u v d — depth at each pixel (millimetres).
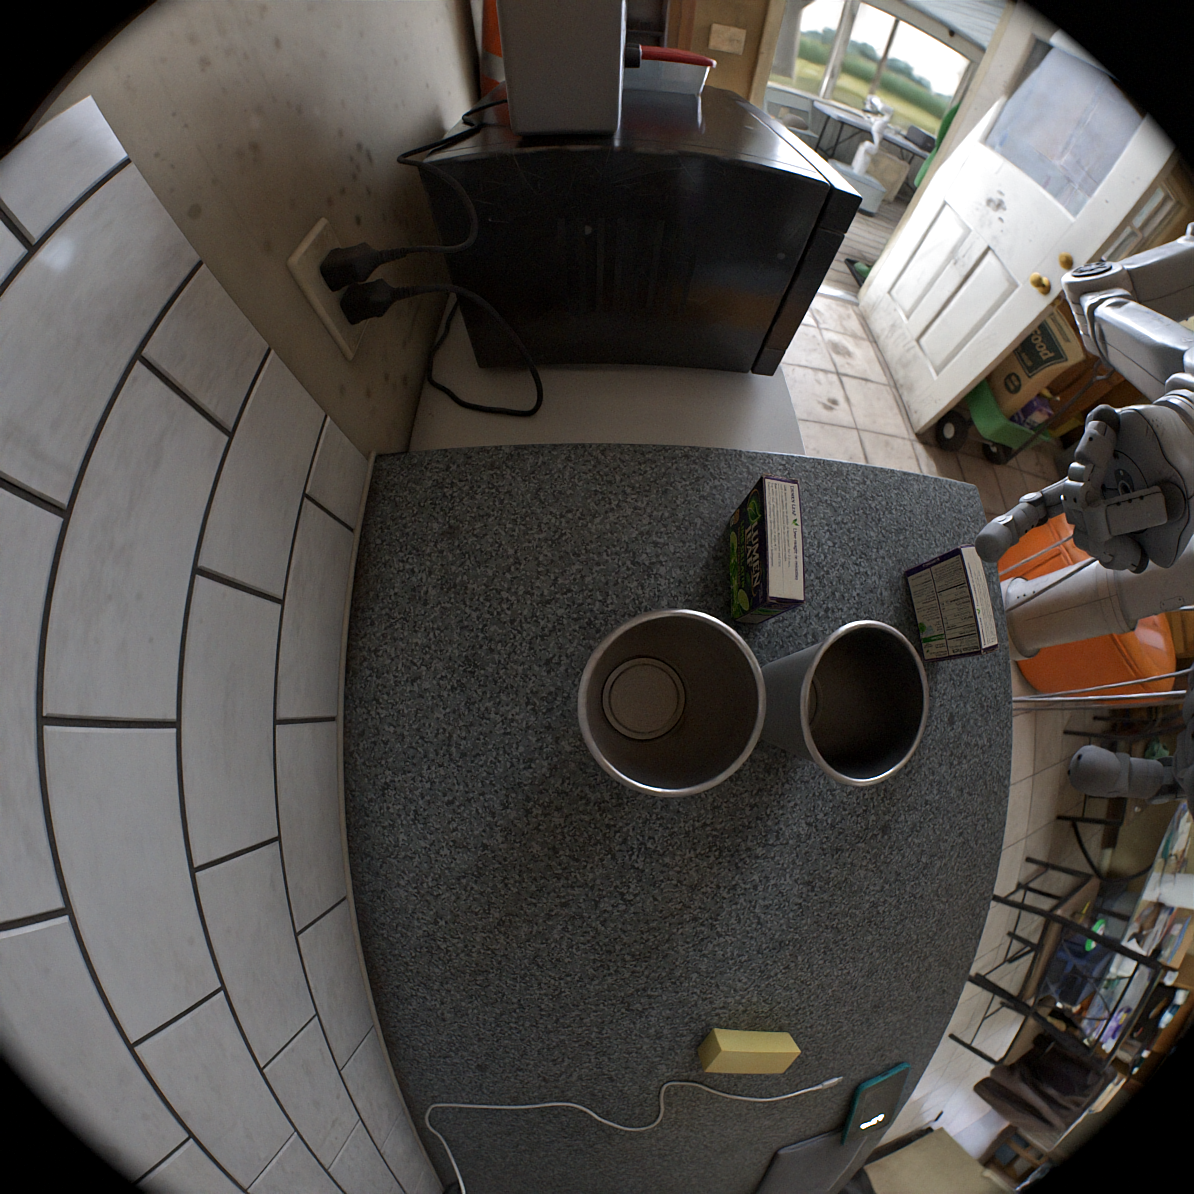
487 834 271
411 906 256
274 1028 116
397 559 317
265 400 190
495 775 281
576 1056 219
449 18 164
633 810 275
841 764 206
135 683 111
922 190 831
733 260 277
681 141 187
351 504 310
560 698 293
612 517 323
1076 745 1066
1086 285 118
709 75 605
